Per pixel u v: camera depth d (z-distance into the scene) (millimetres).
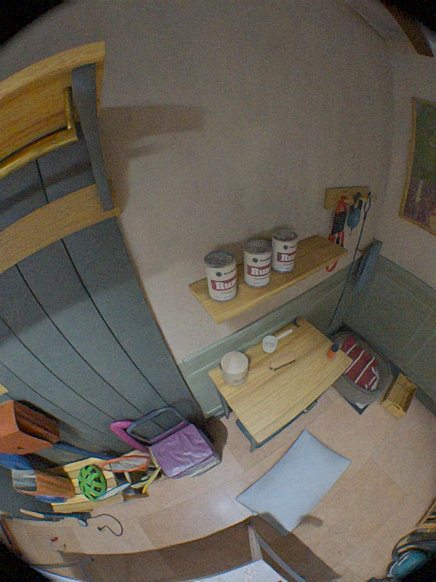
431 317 1022
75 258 366
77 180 287
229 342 867
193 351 793
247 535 688
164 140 348
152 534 660
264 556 522
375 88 483
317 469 913
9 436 278
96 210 339
